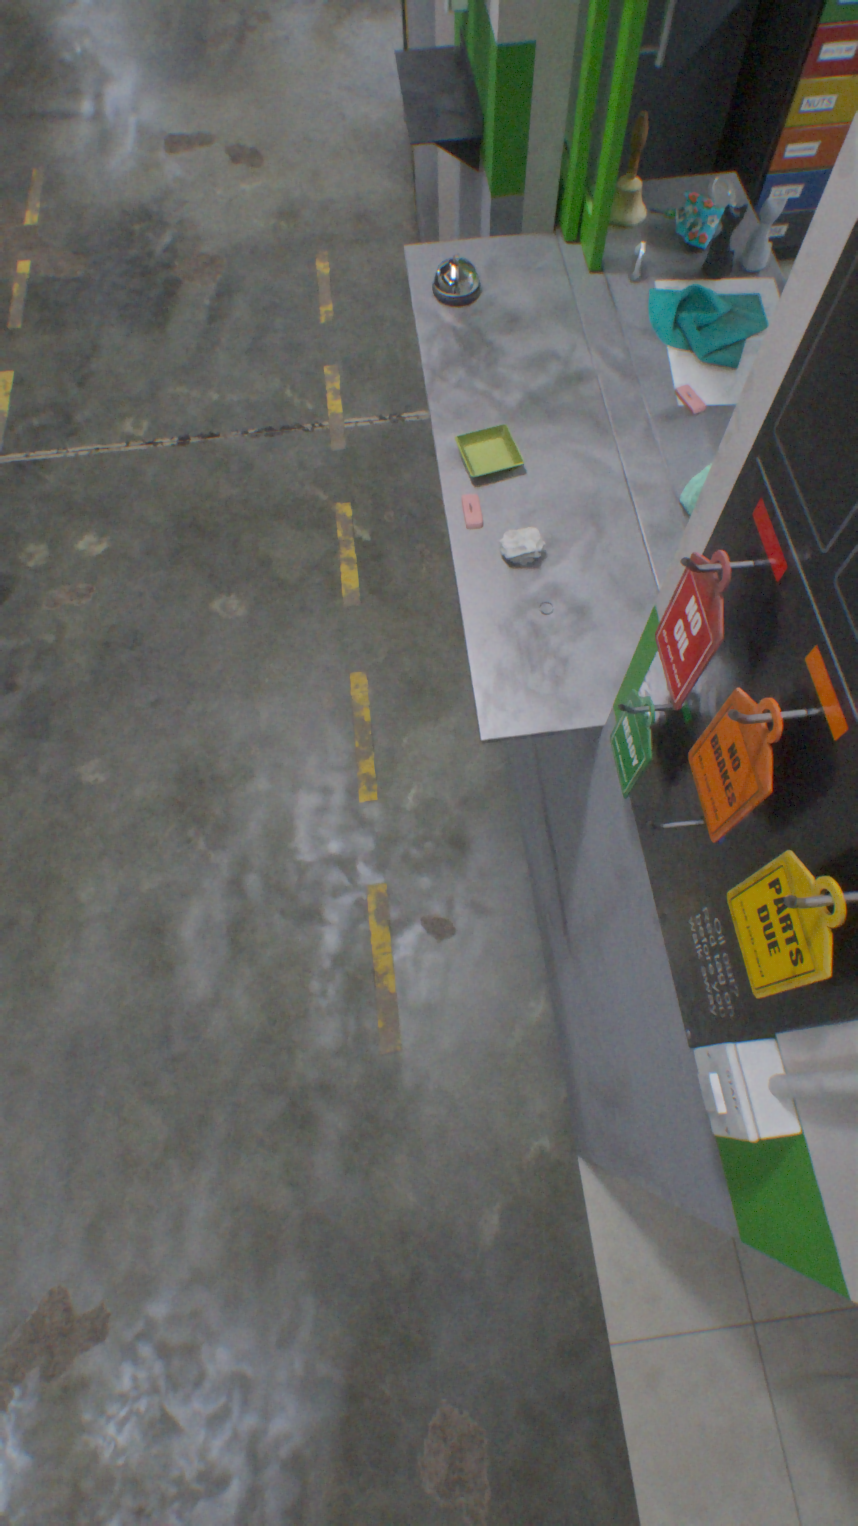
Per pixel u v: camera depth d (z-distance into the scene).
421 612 2.208
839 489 0.407
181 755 2.034
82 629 2.202
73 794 1.993
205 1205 1.608
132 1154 1.649
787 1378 1.475
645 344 1.278
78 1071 1.719
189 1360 1.500
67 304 2.777
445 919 1.846
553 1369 1.486
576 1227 1.582
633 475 1.162
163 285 2.812
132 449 2.483
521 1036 1.735
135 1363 1.500
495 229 1.393
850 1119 0.479
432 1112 1.674
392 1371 1.488
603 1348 1.498
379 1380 1.483
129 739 2.056
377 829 1.941
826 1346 1.494
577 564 1.096
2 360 2.662
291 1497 1.414
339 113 3.248
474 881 1.883
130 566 2.291
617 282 1.342
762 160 2.495
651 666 0.753
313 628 2.191
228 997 1.779
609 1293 1.535
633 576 1.086
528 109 1.227
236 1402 1.472
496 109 1.222
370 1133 1.659
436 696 2.095
